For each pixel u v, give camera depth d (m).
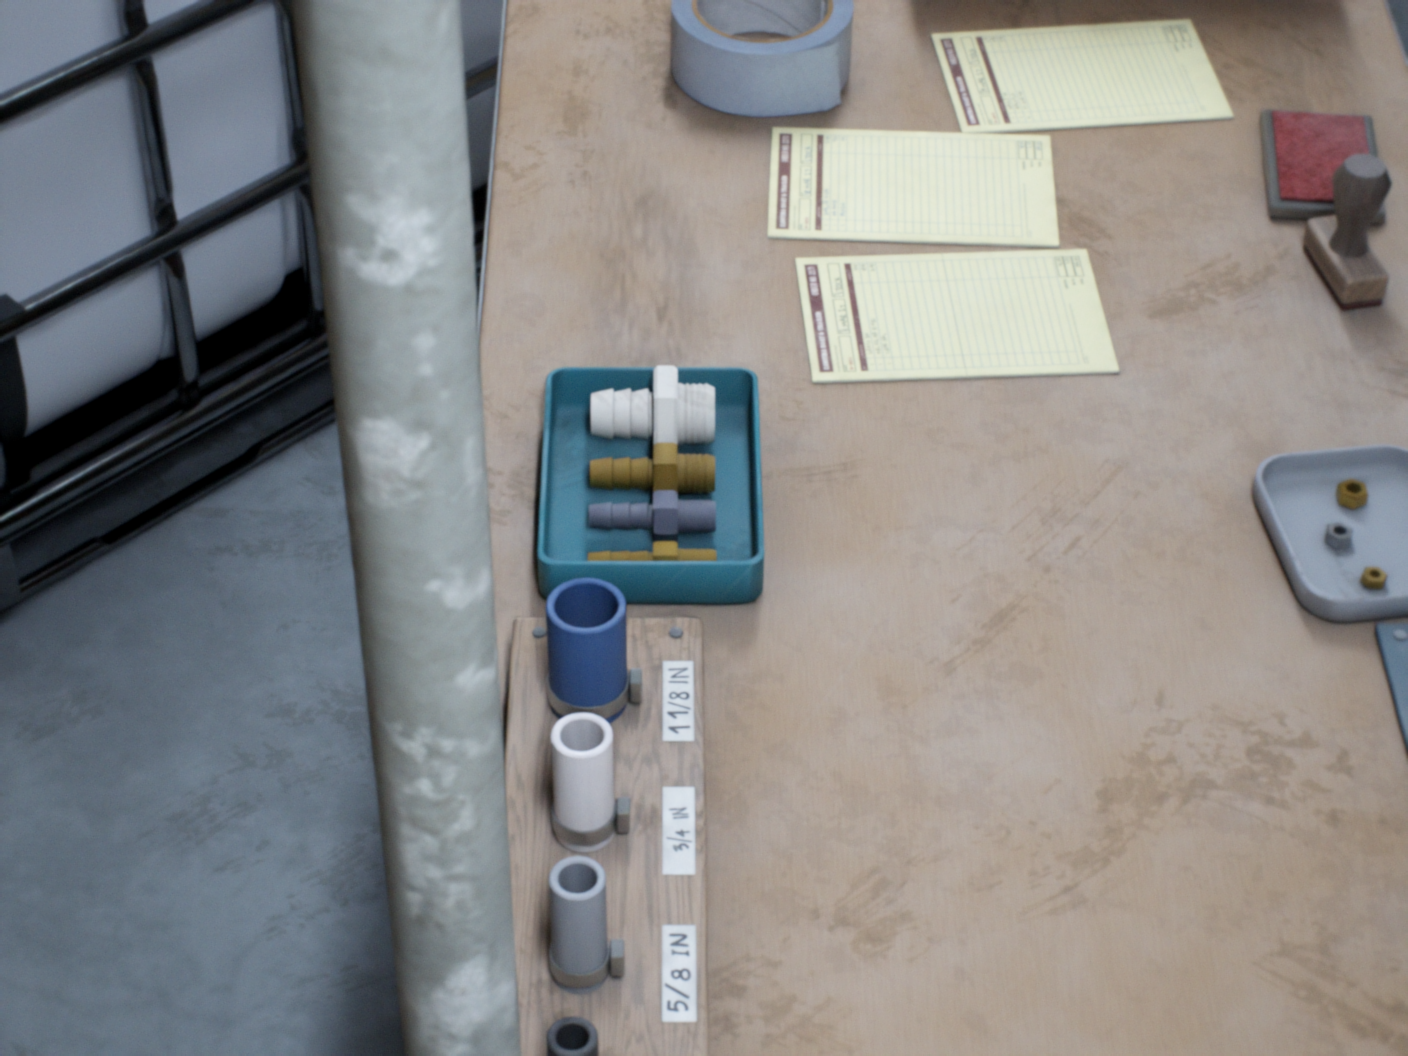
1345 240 1.510
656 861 1.186
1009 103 1.658
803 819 1.243
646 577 1.328
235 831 2.421
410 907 0.468
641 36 1.716
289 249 2.712
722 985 1.175
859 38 1.714
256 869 2.389
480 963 0.478
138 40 2.368
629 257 1.550
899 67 1.691
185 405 2.669
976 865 1.224
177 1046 2.252
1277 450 1.429
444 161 0.366
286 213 2.667
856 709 1.293
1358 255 1.514
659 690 1.261
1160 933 1.196
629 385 1.437
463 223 0.376
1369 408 1.454
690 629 1.290
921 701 1.297
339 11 0.346
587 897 1.092
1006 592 1.351
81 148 2.424
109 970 2.309
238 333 2.779
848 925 1.199
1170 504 1.399
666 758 1.230
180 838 2.415
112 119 2.433
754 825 1.241
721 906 1.206
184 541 2.695
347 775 2.470
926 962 1.184
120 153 2.460
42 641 2.594
